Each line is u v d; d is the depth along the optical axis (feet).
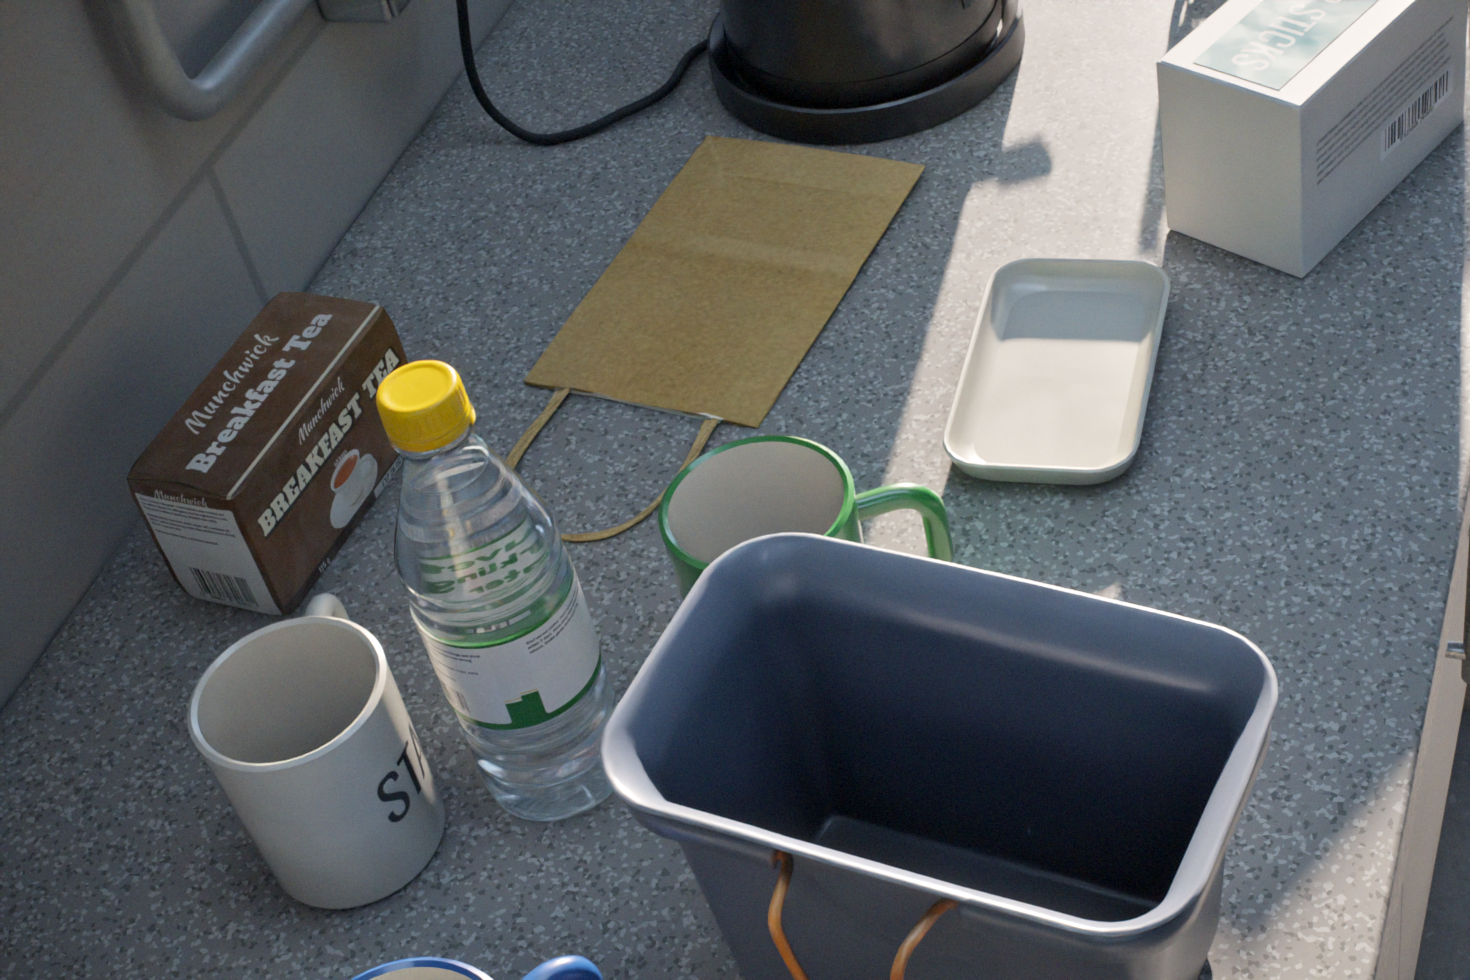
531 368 3.759
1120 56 4.104
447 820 3.089
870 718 2.787
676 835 2.479
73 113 3.409
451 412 2.626
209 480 3.296
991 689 2.649
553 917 2.939
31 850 3.183
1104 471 3.278
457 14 4.072
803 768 2.883
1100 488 3.324
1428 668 2.977
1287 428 3.344
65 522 3.504
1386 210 3.662
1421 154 3.719
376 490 3.583
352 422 3.487
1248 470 3.296
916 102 3.998
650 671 2.587
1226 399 3.411
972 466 3.333
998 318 3.610
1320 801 2.855
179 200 3.678
